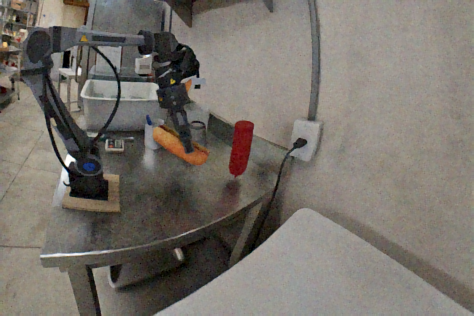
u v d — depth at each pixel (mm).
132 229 112
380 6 193
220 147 479
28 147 760
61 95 2351
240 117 523
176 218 155
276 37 478
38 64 220
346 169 125
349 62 245
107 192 200
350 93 216
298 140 255
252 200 187
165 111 661
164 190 251
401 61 121
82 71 1146
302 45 385
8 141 673
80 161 195
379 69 167
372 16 210
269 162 309
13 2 2782
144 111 621
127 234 98
